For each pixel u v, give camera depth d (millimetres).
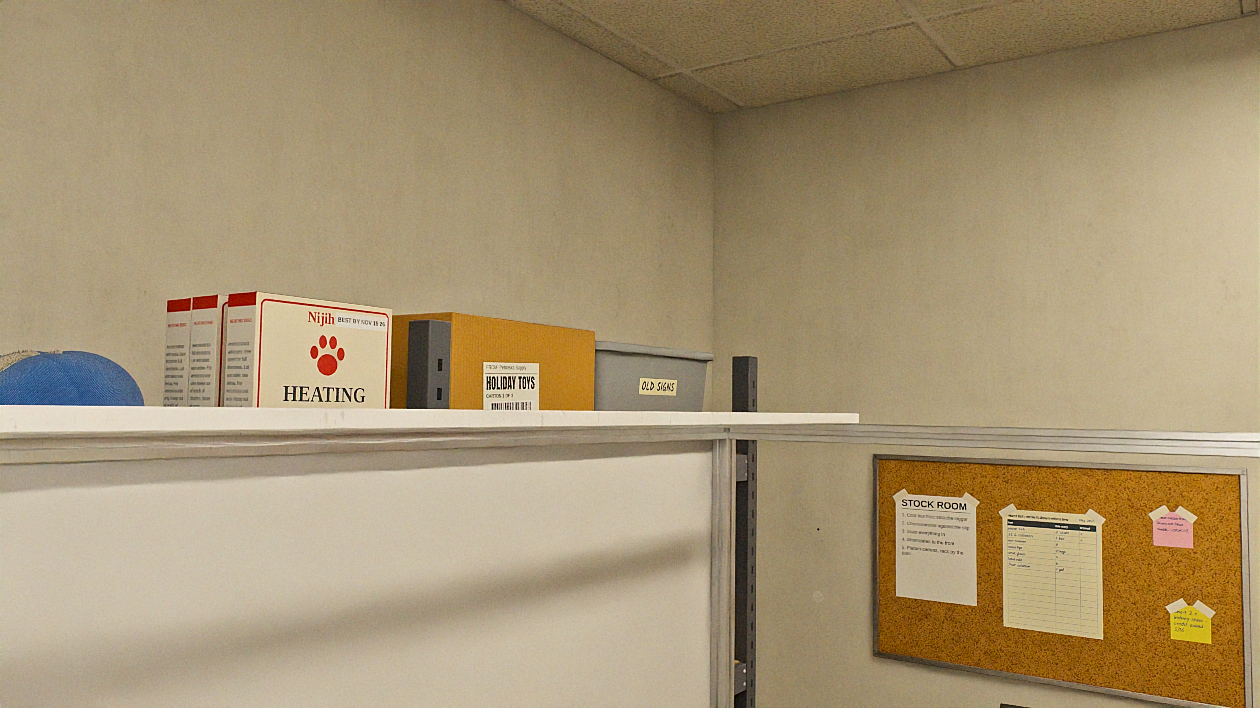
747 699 1923
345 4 1712
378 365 1179
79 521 788
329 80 1679
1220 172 2096
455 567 1128
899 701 2425
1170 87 2160
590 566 1335
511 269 2068
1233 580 2030
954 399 2391
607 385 1664
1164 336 2138
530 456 1239
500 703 1183
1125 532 2150
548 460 1268
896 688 2431
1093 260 2229
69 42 1317
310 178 1641
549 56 2193
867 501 2502
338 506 996
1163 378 2135
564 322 2217
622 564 1396
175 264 1437
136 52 1394
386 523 1046
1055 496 2236
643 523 1441
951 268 2414
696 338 2719
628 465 1414
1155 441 1229
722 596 1581
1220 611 2039
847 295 2566
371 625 1026
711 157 2815
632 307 2452
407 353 1366
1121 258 2196
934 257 2440
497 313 2027
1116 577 2155
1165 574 2101
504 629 1192
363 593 1019
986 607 2309
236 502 902
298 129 1623
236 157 1525
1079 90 2268
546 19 2144
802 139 2667
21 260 1260
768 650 2636
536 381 1483
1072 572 2205
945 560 2369
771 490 2659
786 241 2677
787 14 2095
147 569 833
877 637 2451
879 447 2492
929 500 2400
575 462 1314
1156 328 2148
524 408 1456
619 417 981
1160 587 2105
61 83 1307
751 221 2743
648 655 1444
